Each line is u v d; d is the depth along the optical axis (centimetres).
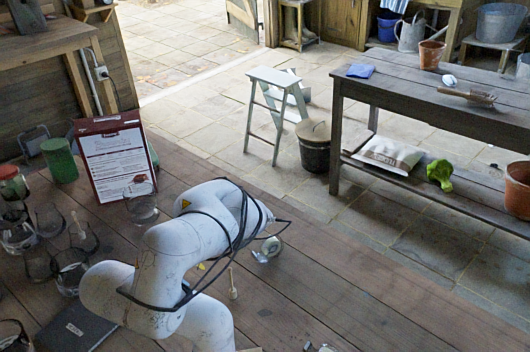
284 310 118.6
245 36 528.9
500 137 196.2
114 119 147.9
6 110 317.2
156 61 476.6
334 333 112.7
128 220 150.3
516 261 235.7
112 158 148.8
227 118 371.0
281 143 335.9
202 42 517.9
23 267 136.1
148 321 64.4
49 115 338.8
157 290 63.9
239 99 398.4
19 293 128.4
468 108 201.7
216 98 401.5
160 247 63.7
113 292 67.2
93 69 296.1
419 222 260.5
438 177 241.1
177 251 64.2
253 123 362.5
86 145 143.8
